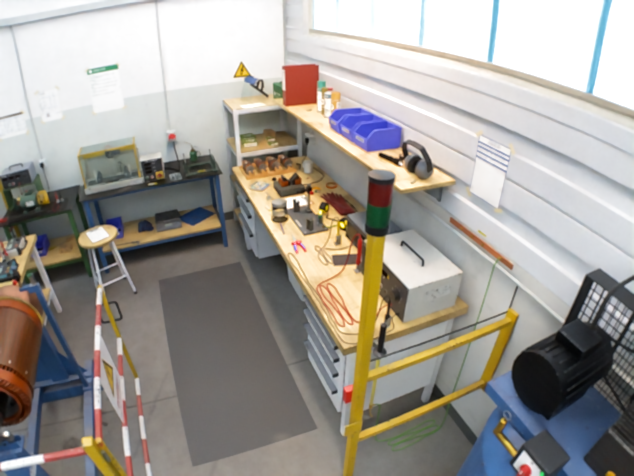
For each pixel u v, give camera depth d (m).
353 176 2.996
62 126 3.262
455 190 1.980
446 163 1.970
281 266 3.750
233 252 3.942
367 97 2.537
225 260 3.829
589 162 1.207
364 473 2.092
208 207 4.200
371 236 1.128
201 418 2.385
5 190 3.056
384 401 2.269
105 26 2.971
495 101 1.556
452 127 1.859
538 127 1.384
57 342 2.863
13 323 1.641
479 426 2.112
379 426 1.787
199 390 2.568
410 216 2.396
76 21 2.839
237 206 4.443
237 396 2.539
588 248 1.288
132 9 2.988
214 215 4.053
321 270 2.270
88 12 2.842
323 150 3.419
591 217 1.250
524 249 1.601
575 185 1.302
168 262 3.799
